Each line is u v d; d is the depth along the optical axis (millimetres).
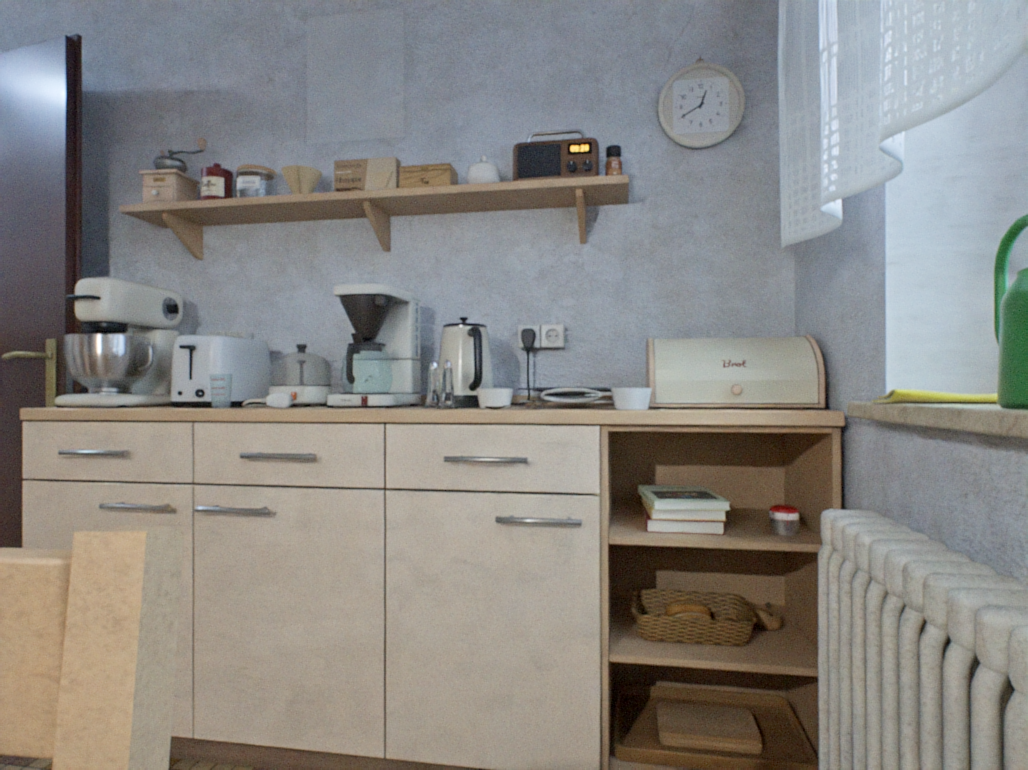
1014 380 691
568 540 1346
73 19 2081
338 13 1919
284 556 1460
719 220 1723
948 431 886
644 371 1756
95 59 2066
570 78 1795
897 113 743
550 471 1354
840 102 909
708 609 1511
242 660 1477
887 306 1096
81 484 1555
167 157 1861
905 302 1091
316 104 1930
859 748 838
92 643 266
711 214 1726
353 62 1910
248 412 1471
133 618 267
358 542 1429
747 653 1358
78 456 1557
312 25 1933
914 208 1089
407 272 1877
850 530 884
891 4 683
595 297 1780
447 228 1856
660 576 1716
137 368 1662
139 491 1527
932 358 1083
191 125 2004
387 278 1888
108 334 1674
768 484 1669
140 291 1712
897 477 1053
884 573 756
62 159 1833
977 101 1073
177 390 1602
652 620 1409
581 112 1789
